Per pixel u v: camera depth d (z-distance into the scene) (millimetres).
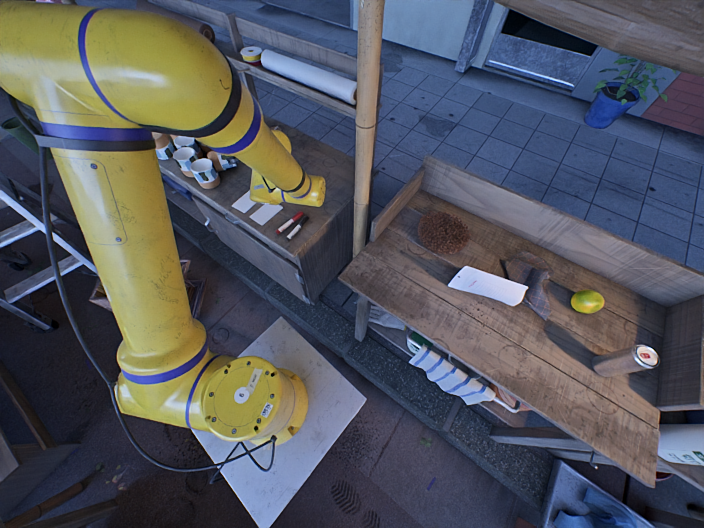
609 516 1083
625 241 833
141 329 482
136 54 281
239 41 1202
